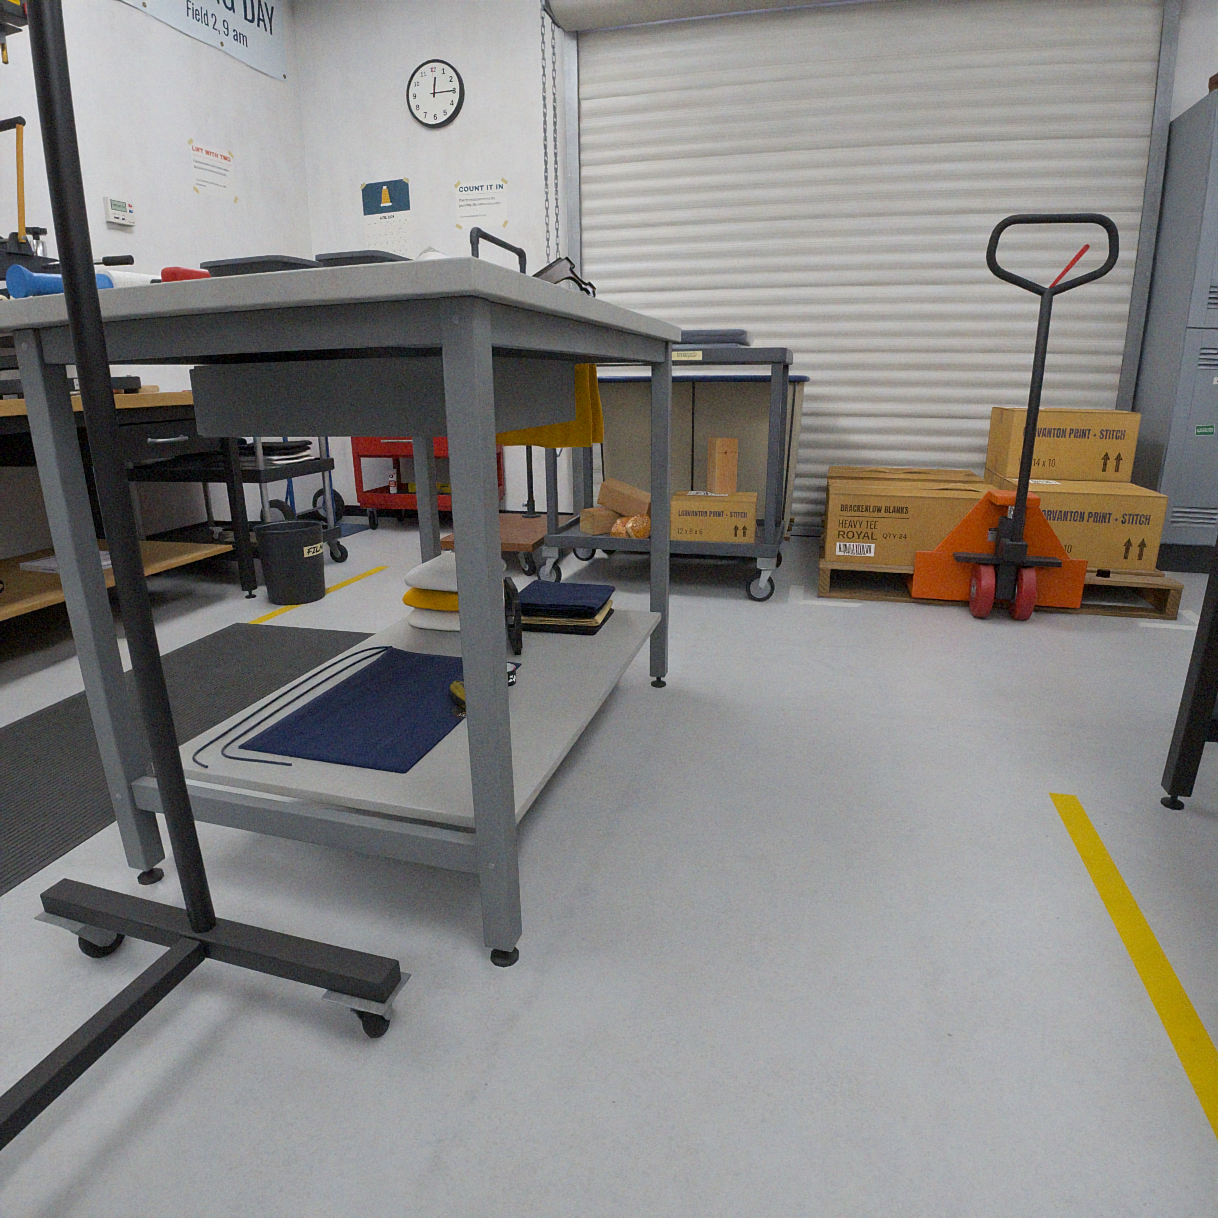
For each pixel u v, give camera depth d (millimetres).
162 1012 913
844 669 2025
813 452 3623
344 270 745
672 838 1285
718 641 2253
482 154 3667
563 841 1279
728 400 3023
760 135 3290
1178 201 2802
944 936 1040
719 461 2829
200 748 1165
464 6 3483
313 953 856
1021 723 1690
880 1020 902
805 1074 831
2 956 995
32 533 2669
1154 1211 659
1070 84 2923
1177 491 2900
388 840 996
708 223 3454
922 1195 692
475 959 1013
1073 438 2822
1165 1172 695
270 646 2236
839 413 3536
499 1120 781
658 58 3304
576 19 3219
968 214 3165
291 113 3773
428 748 1171
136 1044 864
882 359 3419
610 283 3643
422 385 1094
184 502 3354
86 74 2668
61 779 1467
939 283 3271
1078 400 3248
